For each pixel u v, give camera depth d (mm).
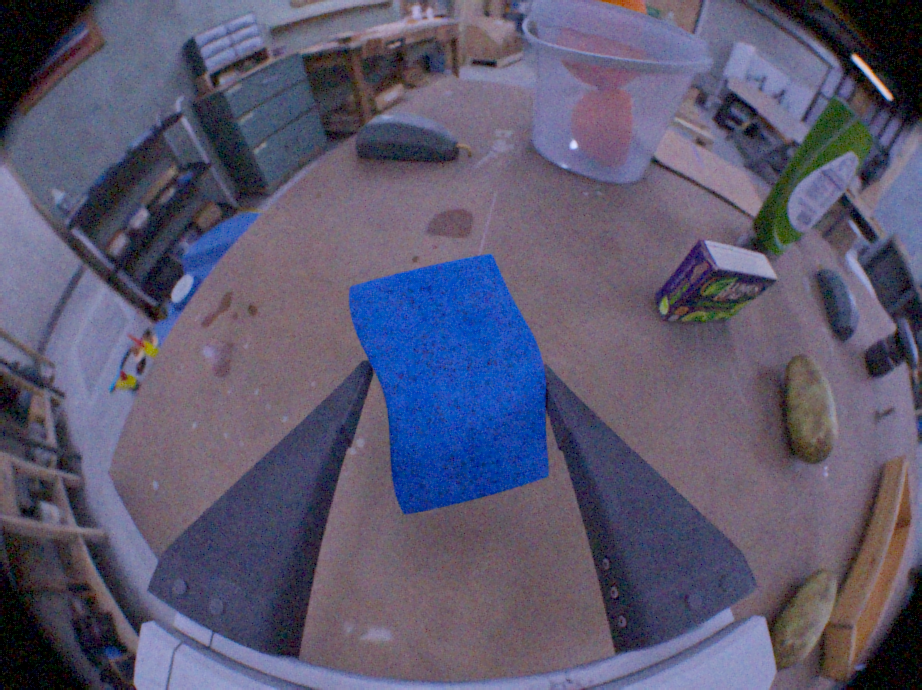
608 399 182
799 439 138
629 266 232
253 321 211
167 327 375
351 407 99
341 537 146
